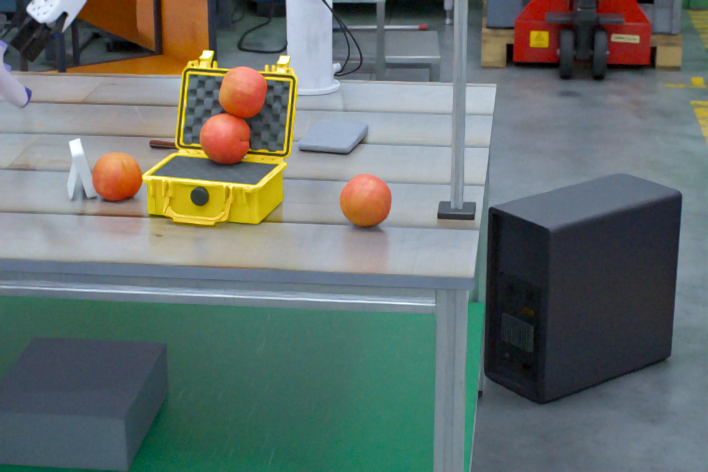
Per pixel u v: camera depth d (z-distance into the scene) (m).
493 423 3.511
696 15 7.468
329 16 3.330
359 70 6.487
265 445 2.907
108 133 3.084
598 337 3.637
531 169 5.236
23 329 3.406
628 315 3.681
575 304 3.558
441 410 2.459
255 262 2.430
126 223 2.597
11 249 2.484
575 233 3.494
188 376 3.185
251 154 2.706
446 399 2.463
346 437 2.936
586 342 3.616
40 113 3.220
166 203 2.597
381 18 5.720
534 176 5.166
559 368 3.584
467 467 2.827
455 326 2.410
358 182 2.544
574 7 6.273
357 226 2.582
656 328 3.757
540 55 6.450
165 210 2.596
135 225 2.588
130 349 3.054
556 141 5.536
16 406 2.822
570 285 3.530
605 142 5.525
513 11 6.487
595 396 3.637
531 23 6.410
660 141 5.536
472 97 3.330
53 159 2.926
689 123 5.748
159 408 3.044
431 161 2.911
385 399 3.086
